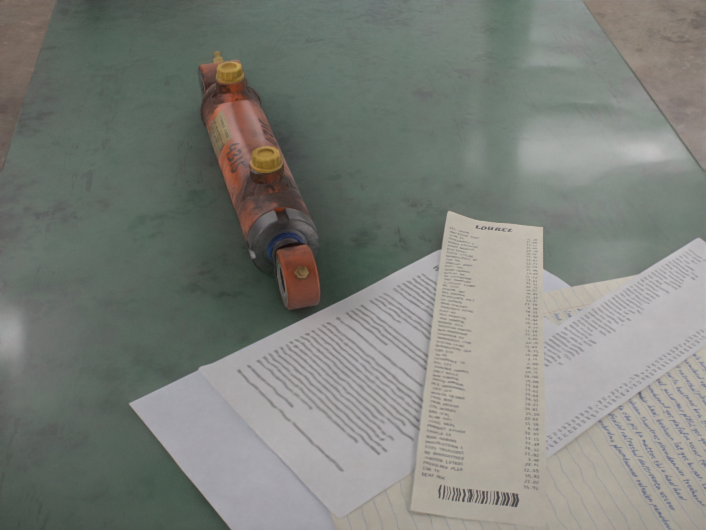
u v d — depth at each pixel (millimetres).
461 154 856
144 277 729
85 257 749
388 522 551
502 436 596
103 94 952
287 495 566
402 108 921
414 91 947
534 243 752
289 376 642
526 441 594
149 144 878
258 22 1075
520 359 648
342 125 898
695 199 797
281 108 925
